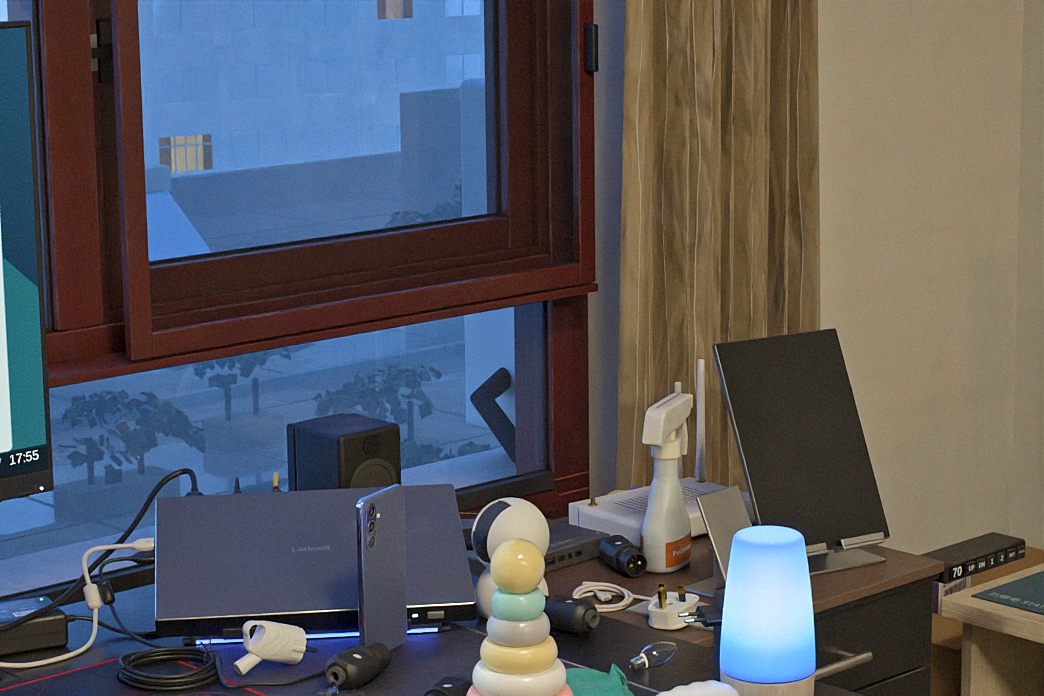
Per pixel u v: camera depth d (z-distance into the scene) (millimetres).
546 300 3197
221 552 2445
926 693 2782
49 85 2642
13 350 2172
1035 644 3202
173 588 2388
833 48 3376
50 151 2654
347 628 2375
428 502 2534
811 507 2733
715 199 3119
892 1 3447
